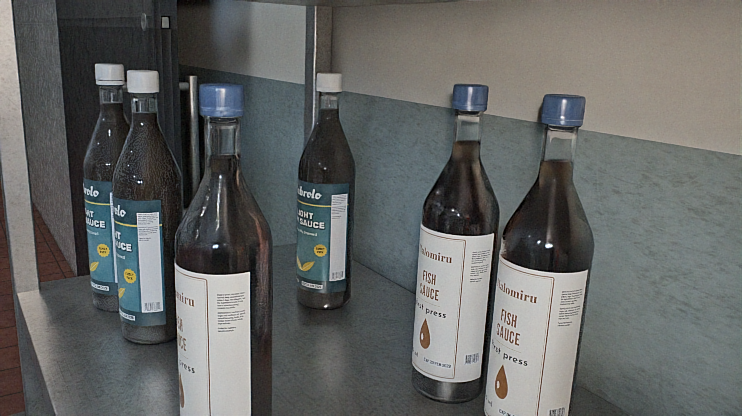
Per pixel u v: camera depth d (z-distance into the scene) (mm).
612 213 581
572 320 474
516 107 664
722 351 510
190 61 1496
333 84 726
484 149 710
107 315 741
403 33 810
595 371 616
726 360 508
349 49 919
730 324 502
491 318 730
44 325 709
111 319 731
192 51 1477
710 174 503
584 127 597
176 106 1128
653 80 534
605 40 568
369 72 883
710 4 488
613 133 571
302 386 607
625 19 549
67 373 612
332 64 963
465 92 532
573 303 470
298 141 1082
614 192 577
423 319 577
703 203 510
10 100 739
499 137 689
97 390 585
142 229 636
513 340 486
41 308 752
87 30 1530
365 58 887
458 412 574
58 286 818
